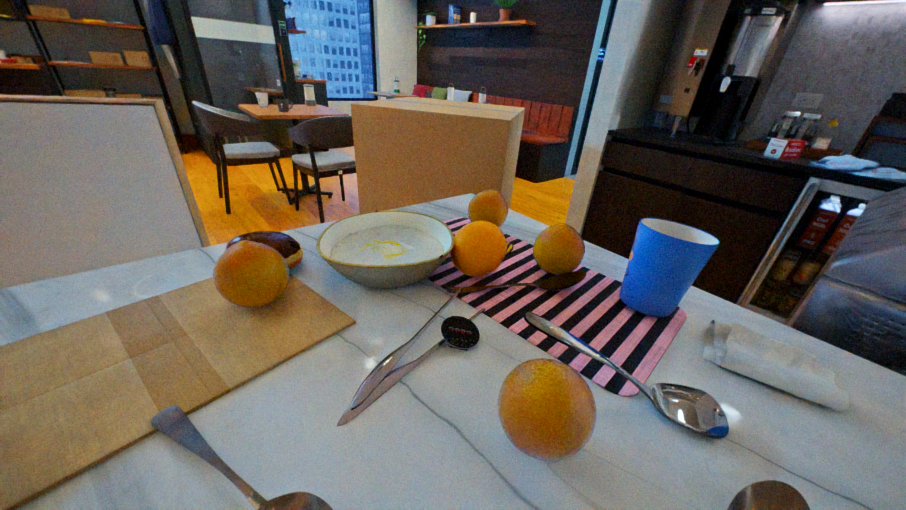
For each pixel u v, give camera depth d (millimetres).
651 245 409
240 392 309
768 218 1681
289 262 462
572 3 3805
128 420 274
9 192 749
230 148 2725
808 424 322
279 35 3804
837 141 1861
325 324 390
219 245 541
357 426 289
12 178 740
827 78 1824
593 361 373
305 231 606
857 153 1770
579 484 260
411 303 444
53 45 3505
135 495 232
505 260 560
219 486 241
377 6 5301
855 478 279
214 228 2503
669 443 295
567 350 385
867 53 1702
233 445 267
